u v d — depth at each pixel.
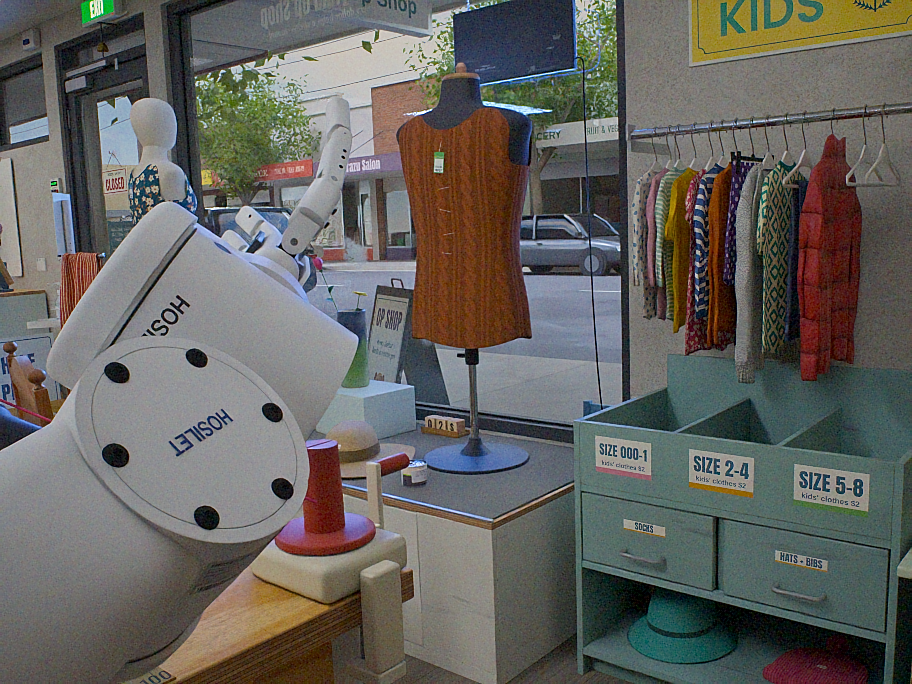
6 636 0.186
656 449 1.978
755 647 2.148
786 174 1.960
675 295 2.065
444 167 2.416
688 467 1.932
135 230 0.301
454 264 2.455
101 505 0.221
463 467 2.518
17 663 0.187
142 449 0.241
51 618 0.196
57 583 0.201
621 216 2.559
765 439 2.298
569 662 2.272
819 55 2.106
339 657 0.680
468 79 2.433
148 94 4.118
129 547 0.220
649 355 2.528
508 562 2.154
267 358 0.312
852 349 2.043
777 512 1.810
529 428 2.889
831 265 1.881
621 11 2.466
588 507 2.123
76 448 0.229
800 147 2.167
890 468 1.649
